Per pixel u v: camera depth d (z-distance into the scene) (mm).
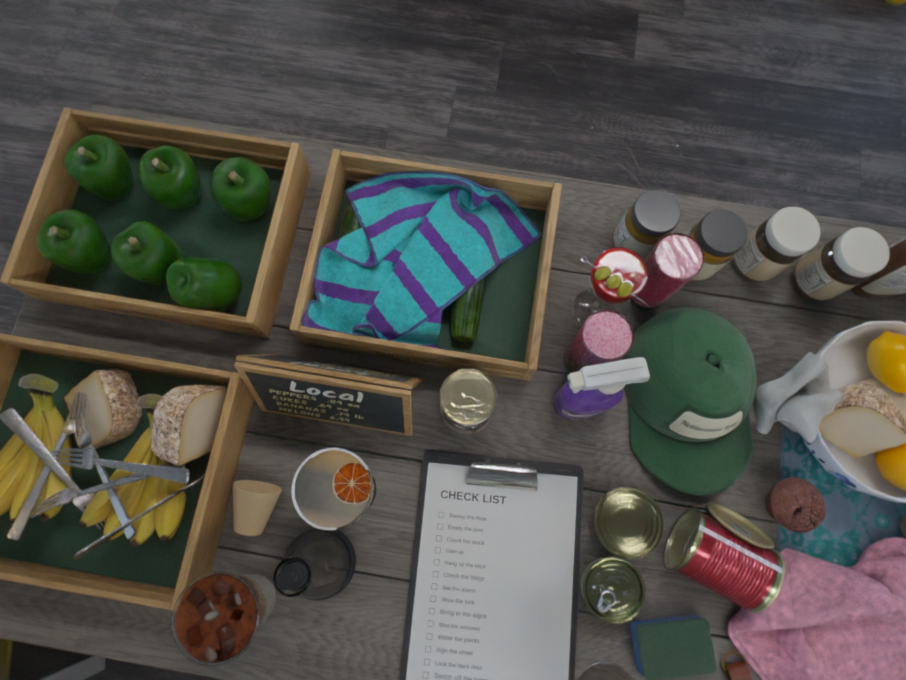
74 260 859
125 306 872
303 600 830
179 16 1934
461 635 816
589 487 869
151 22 1928
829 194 1799
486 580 833
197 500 850
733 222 841
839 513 862
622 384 704
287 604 829
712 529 780
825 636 800
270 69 1890
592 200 977
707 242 834
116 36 1915
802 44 1925
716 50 1917
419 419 891
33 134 1829
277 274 907
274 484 867
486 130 1843
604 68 1898
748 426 886
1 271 1723
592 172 1811
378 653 815
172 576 826
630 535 827
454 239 898
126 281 927
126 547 835
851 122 1858
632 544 824
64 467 830
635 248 894
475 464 859
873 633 793
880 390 799
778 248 834
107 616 823
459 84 1881
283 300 933
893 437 792
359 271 892
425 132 1840
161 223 951
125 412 842
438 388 902
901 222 1778
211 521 808
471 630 818
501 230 942
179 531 840
